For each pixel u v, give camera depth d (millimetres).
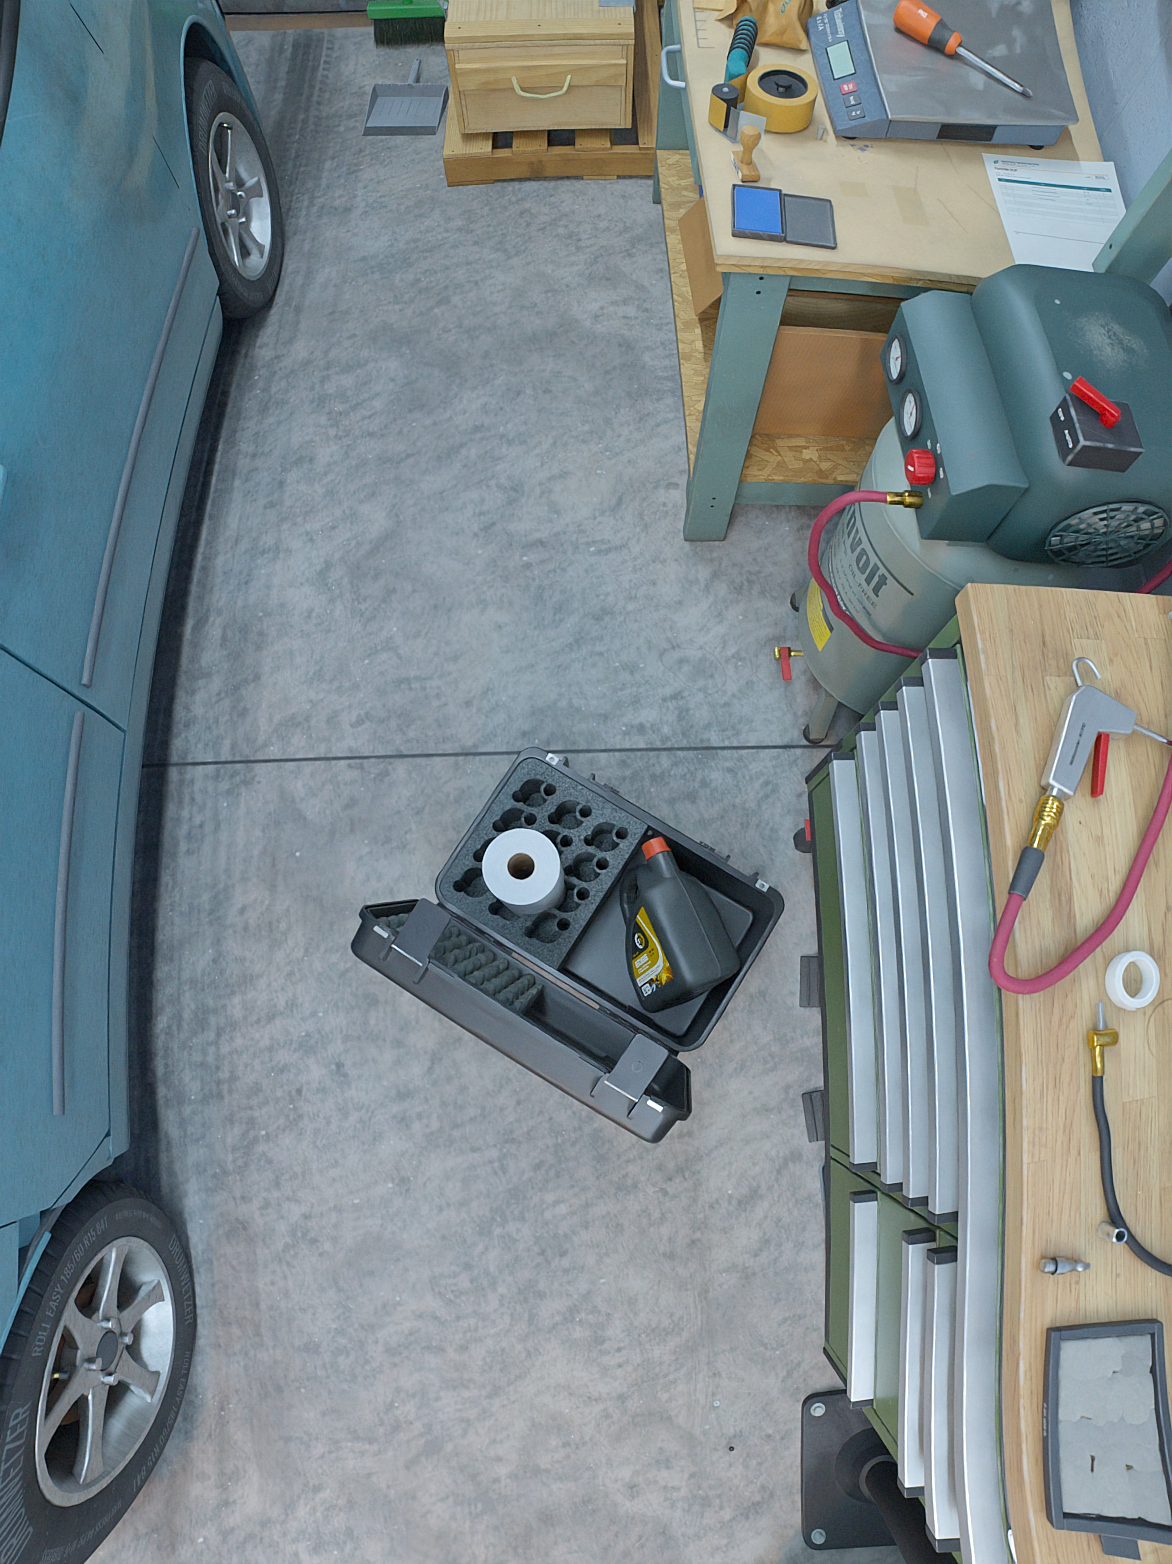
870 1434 1387
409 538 1849
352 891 1674
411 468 1892
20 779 1072
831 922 1403
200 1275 1491
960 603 821
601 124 1976
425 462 1896
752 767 1729
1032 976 713
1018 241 1020
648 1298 1493
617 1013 1465
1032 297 823
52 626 1142
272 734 1748
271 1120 1570
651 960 1494
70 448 1147
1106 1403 612
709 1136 1567
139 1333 1334
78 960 1213
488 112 1926
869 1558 1356
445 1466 1405
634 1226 1527
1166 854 736
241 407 1947
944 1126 838
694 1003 1617
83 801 1255
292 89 2271
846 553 1263
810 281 1119
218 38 1606
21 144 1012
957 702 854
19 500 1028
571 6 1770
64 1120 1112
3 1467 923
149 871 1681
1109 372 799
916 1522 1158
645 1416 1433
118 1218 1241
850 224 1019
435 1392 1443
